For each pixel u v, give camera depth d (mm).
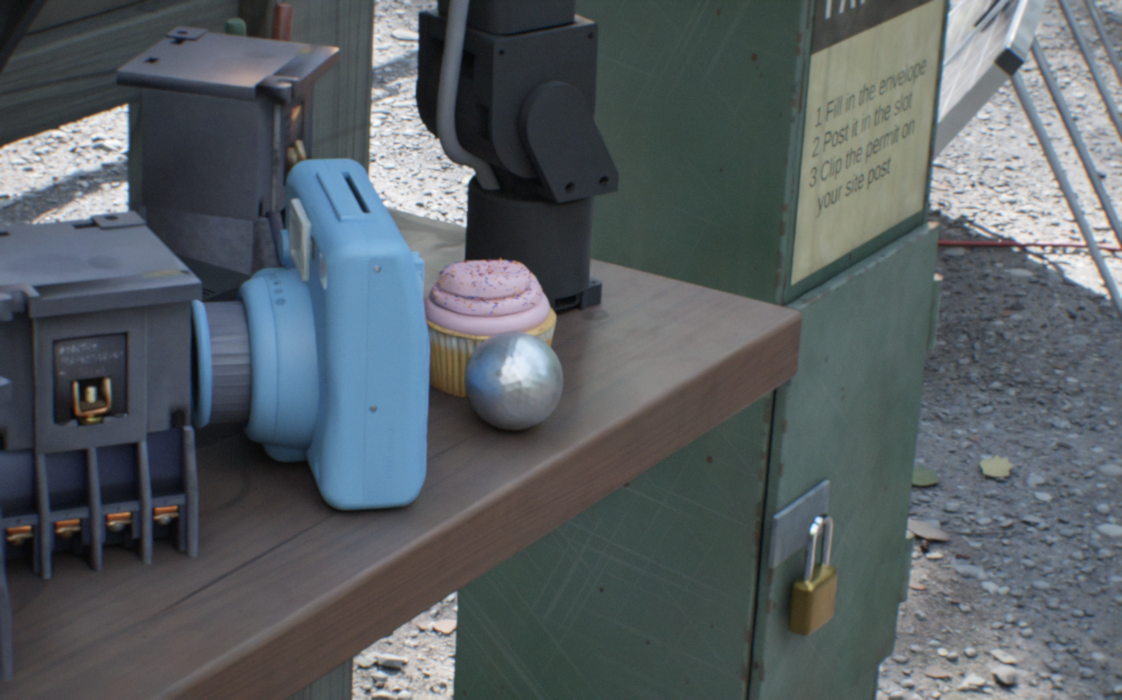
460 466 1232
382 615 1148
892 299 1909
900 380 1954
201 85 1340
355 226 1157
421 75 1372
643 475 1870
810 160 1772
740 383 1386
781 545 1836
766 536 1839
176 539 1139
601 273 1465
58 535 1116
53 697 1025
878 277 1879
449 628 3162
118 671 1046
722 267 1794
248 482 1205
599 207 1829
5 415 1092
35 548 1111
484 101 1336
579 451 1261
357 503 1176
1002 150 4921
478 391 1254
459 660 1996
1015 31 3700
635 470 1311
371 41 1640
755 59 1740
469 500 1200
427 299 1311
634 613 1906
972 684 3099
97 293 1077
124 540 1137
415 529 1171
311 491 1200
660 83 1779
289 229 1210
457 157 1366
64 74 1448
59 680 1037
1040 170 4824
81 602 1095
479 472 1227
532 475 1231
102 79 1474
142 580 1115
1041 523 3495
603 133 1811
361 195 1186
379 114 4911
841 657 1981
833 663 1971
